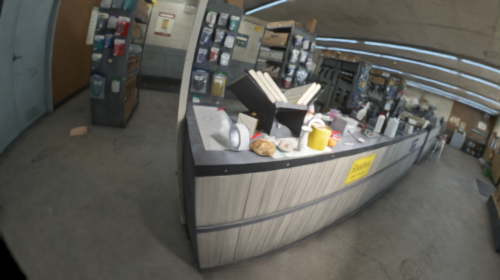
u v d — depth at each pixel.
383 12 2.203
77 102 1.888
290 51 3.203
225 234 0.699
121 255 0.538
